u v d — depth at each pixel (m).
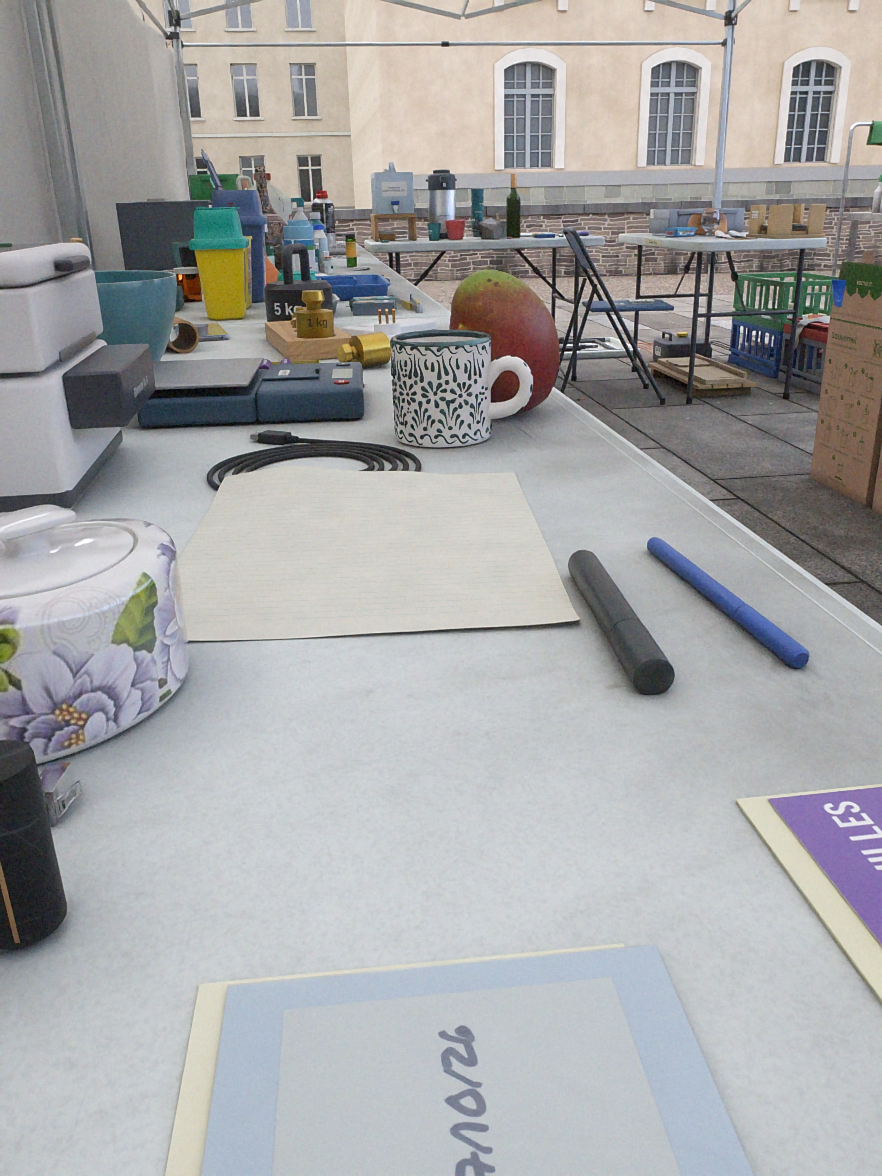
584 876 0.290
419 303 1.806
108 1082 0.225
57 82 2.252
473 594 0.497
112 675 0.359
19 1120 0.216
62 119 2.274
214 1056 0.230
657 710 0.382
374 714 0.384
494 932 0.268
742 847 0.301
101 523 0.415
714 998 0.245
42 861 0.259
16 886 0.255
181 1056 0.232
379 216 4.949
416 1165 0.201
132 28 3.781
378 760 0.352
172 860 0.301
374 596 0.497
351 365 1.008
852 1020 0.237
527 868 0.294
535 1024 0.235
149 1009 0.245
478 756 0.353
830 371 3.167
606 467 0.727
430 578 0.519
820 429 3.256
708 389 4.733
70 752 0.356
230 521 0.619
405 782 0.339
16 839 0.251
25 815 0.251
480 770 0.345
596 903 0.278
